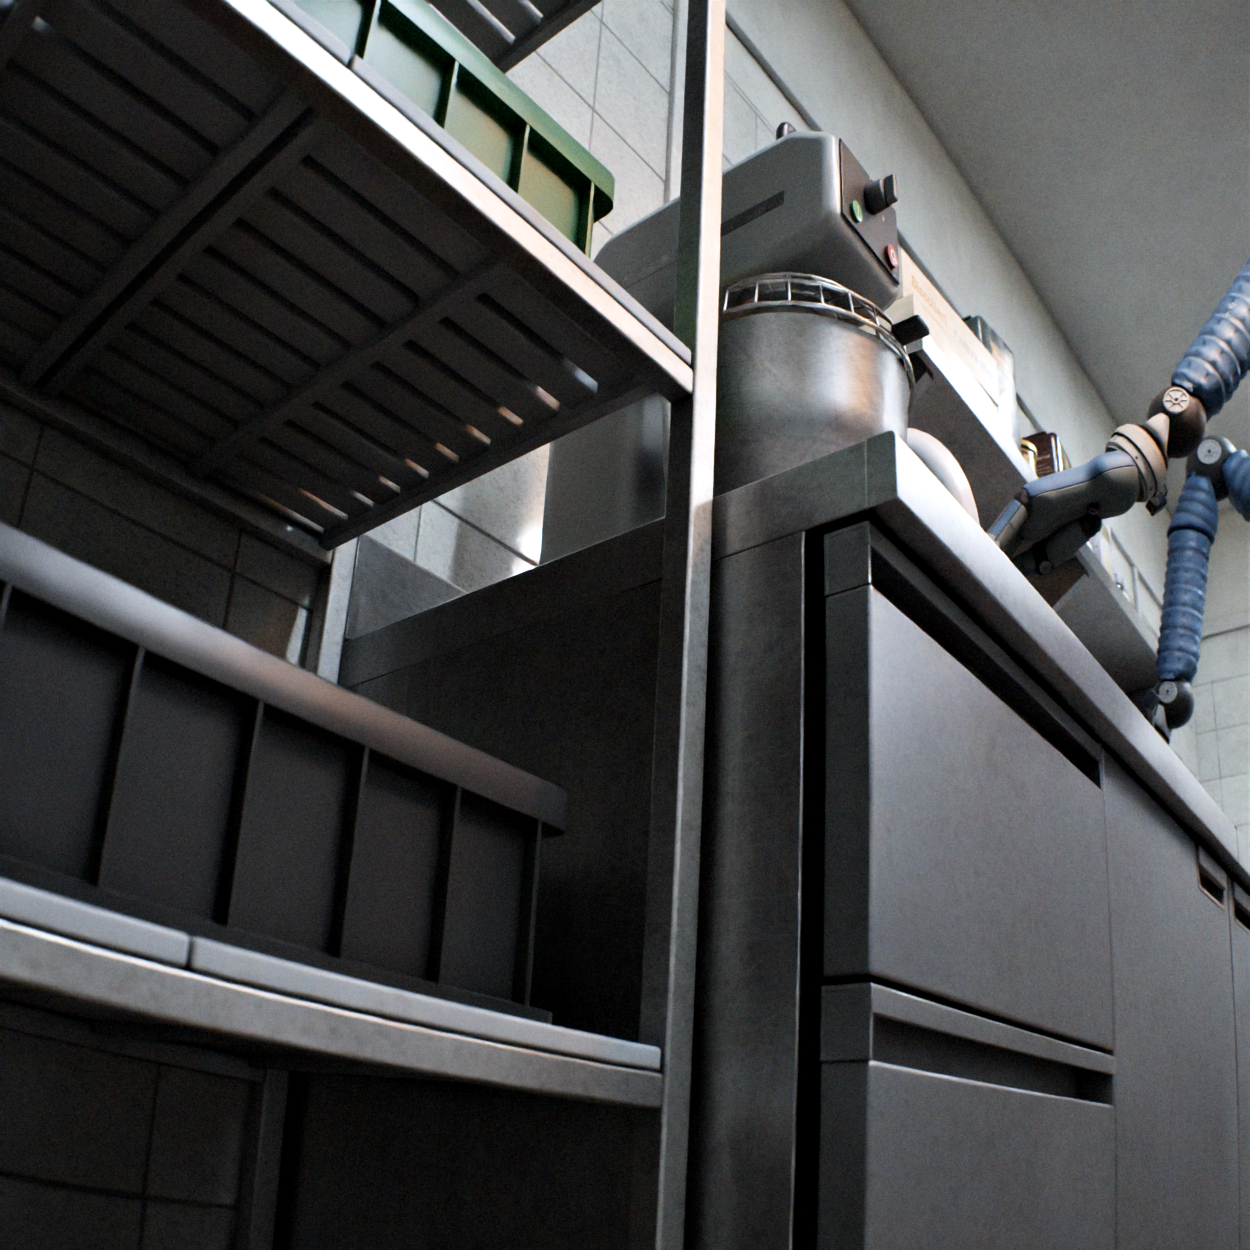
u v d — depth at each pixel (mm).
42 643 471
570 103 1540
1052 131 2668
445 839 637
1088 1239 832
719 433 969
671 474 790
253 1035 457
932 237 2566
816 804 698
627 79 1665
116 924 419
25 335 813
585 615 862
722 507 798
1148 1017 1033
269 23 551
